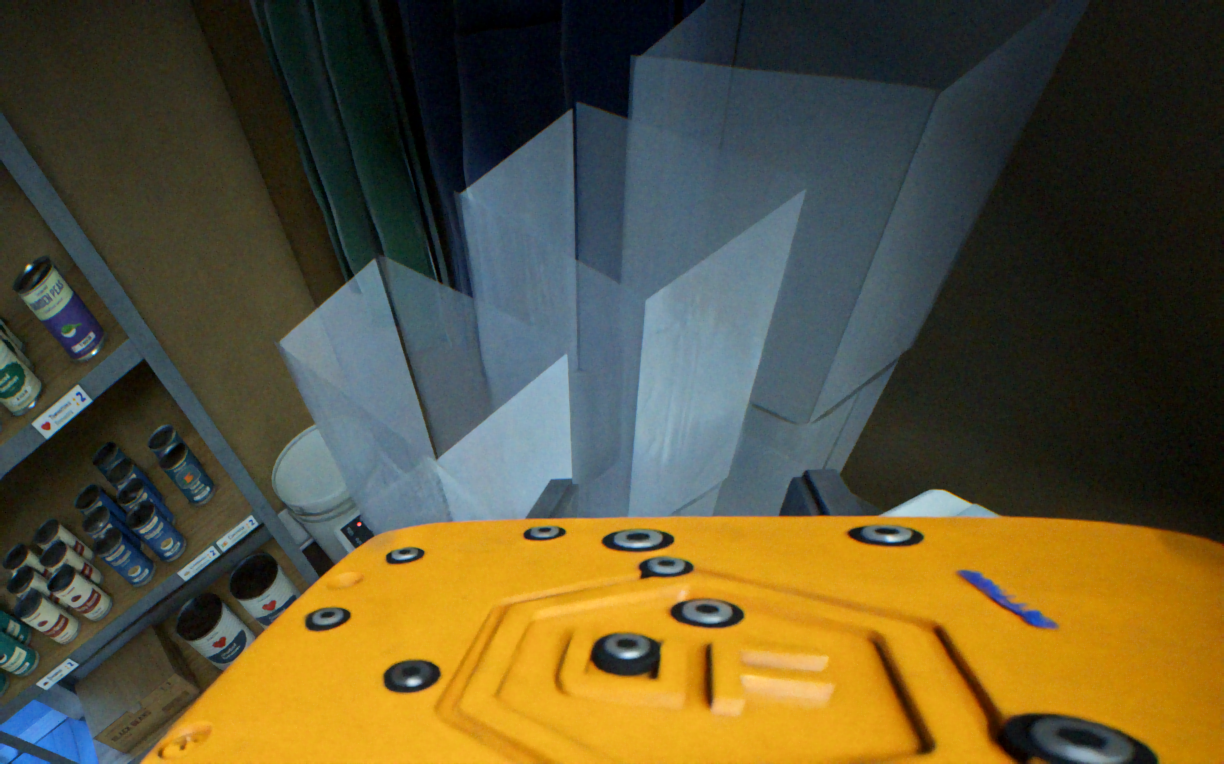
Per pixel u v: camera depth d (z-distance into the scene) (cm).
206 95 103.5
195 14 95.9
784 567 5.5
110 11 91.7
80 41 92.5
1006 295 30.7
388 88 62.0
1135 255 26.1
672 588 5.6
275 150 101.8
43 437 93.9
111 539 118.9
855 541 5.8
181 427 144.1
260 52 84.7
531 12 41.3
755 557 5.8
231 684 5.7
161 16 94.5
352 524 109.7
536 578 6.2
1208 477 28.4
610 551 6.5
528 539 7.2
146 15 93.7
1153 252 25.6
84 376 90.4
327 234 104.8
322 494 166.0
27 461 133.5
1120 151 24.7
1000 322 31.6
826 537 6.0
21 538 145.8
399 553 7.4
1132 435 29.8
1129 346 28.0
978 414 35.1
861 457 43.2
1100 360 29.2
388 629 5.8
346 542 108.5
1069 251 27.8
